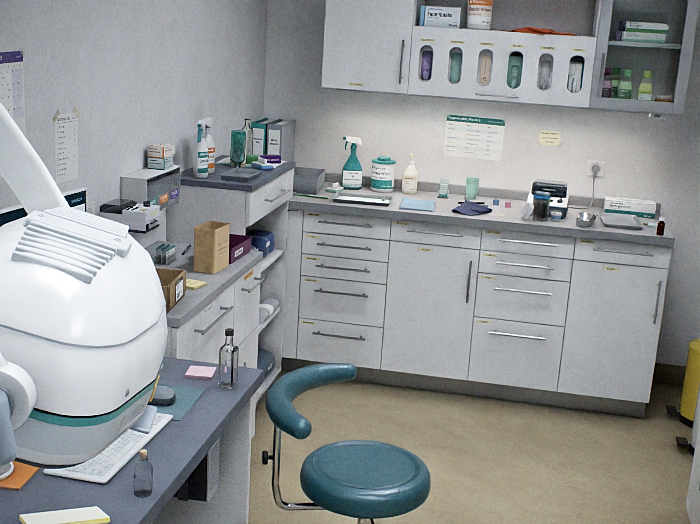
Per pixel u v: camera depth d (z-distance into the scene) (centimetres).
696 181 475.5
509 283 447.2
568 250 438.3
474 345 457.6
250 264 357.7
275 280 456.6
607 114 476.0
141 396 65.1
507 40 445.2
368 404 452.5
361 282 460.9
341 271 461.5
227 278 333.3
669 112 438.9
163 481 212.1
